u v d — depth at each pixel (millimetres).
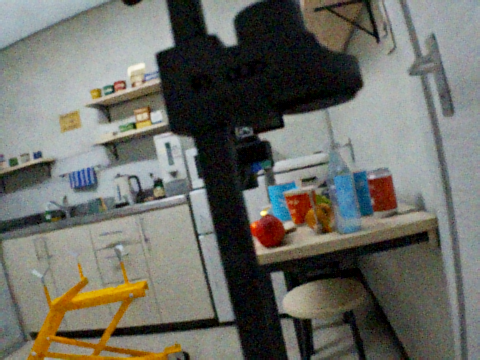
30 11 2443
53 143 2808
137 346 2044
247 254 394
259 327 396
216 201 397
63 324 2280
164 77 384
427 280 895
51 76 2782
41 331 1556
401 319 1295
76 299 1627
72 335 2341
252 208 2024
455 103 556
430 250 835
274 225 828
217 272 2079
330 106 477
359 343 1085
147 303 2159
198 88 376
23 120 2851
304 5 878
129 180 2490
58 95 2779
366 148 1402
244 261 395
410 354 1207
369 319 1764
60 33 2750
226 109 371
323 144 2460
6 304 2245
